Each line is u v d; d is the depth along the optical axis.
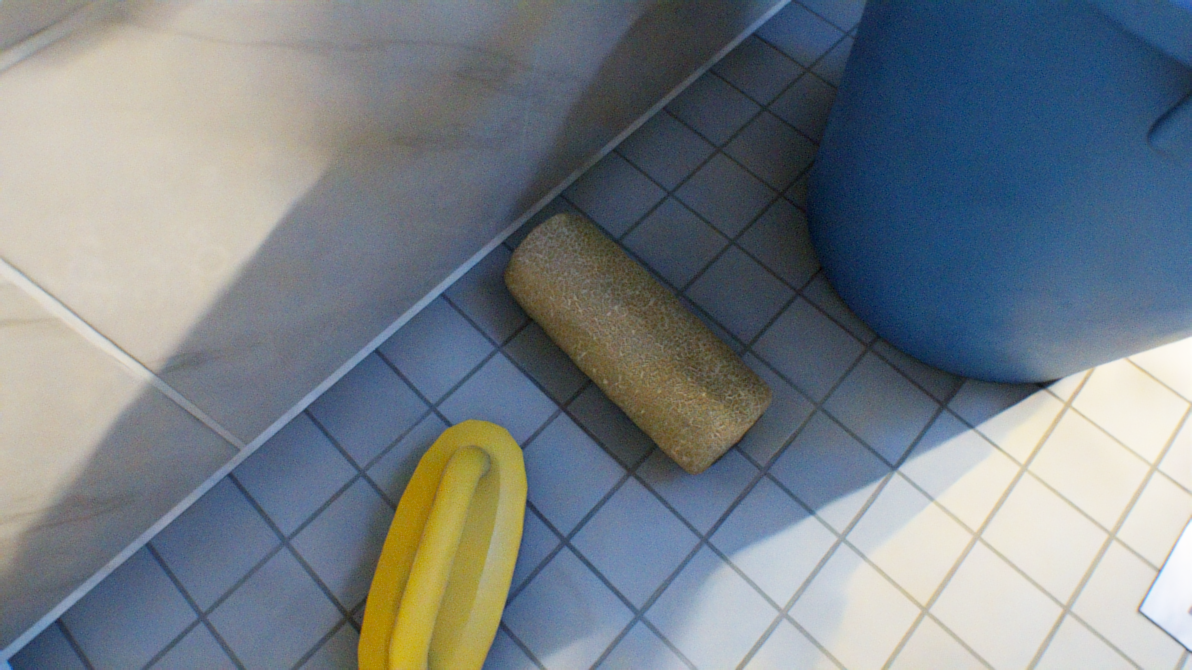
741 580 0.361
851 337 0.420
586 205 0.455
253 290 0.299
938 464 0.388
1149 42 0.193
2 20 0.165
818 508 0.377
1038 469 0.388
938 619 0.354
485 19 0.294
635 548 0.367
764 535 0.370
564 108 0.395
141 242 0.238
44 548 0.308
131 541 0.358
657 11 0.400
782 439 0.393
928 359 0.403
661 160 0.472
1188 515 0.379
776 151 0.477
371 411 0.395
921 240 0.331
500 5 0.295
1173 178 0.224
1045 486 0.384
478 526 0.337
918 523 0.374
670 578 0.361
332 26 0.238
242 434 0.370
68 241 0.216
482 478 0.346
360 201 0.314
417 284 0.405
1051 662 0.347
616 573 0.361
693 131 0.483
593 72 0.392
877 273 0.378
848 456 0.389
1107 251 0.264
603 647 0.346
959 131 0.275
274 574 0.358
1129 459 0.391
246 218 0.268
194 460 0.352
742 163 0.472
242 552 0.362
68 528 0.312
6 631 0.328
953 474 0.386
